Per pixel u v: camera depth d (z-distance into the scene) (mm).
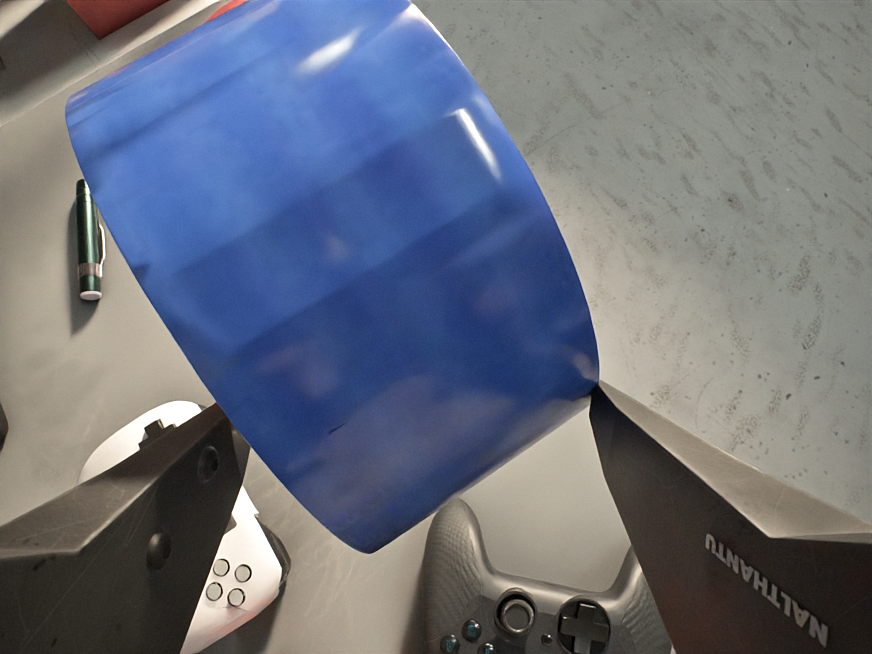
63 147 471
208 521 103
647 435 99
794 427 1214
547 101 1464
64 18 601
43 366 421
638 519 104
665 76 1458
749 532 74
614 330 1299
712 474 85
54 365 421
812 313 1274
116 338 423
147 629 85
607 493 369
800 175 1361
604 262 1342
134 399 409
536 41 1514
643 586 312
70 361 421
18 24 604
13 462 404
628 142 1417
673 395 1252
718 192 1365
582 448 377
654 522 98
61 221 452
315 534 376
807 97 1413
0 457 406
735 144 1395
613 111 1443
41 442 406
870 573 56
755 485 82
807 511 75
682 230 1348
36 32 599
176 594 93
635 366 1274
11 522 75
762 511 75
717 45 1471
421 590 362
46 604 64
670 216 1359
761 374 1248
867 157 1360
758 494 79
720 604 81
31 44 595
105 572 75
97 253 432
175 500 91
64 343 425
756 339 1269
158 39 492
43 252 446
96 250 431
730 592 78
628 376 1270
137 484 84
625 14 1516
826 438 1203
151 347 419
